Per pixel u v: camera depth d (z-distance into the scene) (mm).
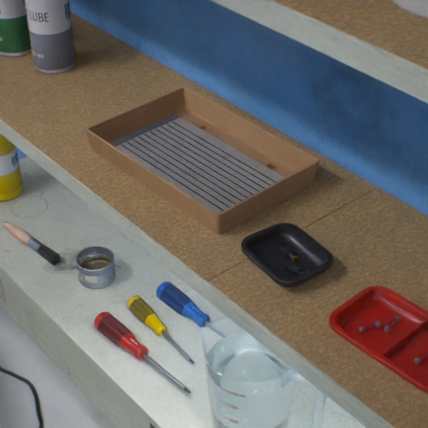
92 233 1531
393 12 606
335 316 796
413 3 599
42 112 1125
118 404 1315
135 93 1160
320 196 969
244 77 1100
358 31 582
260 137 1031
